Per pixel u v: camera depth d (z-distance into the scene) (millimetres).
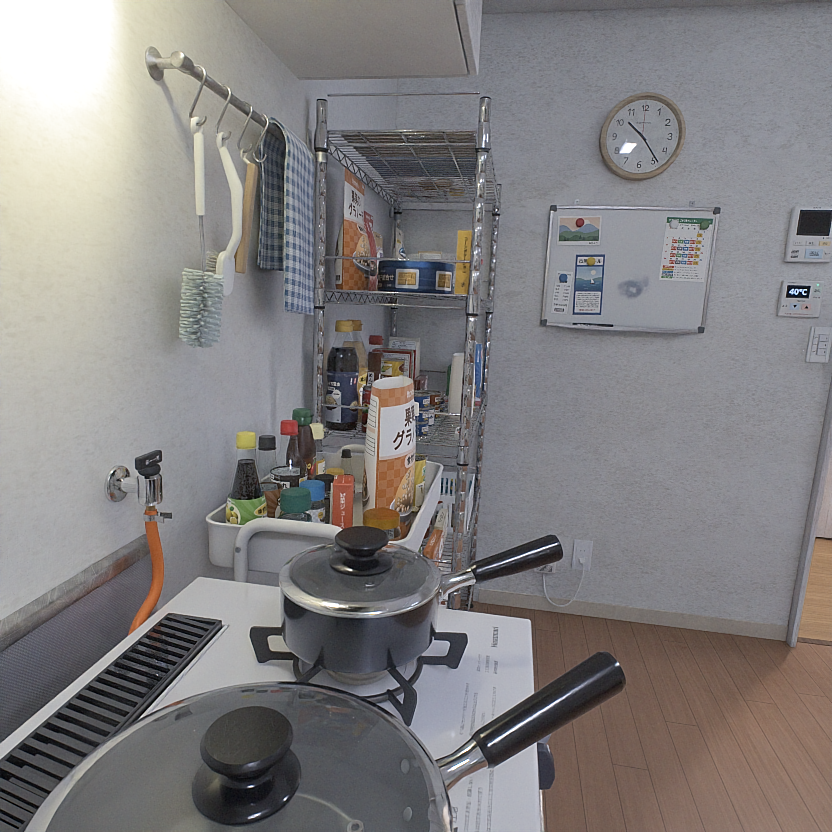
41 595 633
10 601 593
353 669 525
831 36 1857
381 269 1439
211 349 950
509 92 2047
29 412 598
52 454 633
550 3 1927
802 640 2206
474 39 1043
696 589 2232
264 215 1056
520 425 2241
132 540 783
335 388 1424
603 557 2273
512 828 427
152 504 726
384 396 897
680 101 1961
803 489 2104
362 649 521
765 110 1923
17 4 549
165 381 830
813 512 2073
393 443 924
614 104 1997
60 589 644
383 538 579
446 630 684
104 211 684
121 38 690
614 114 1971
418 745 362
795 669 2024
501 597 2366
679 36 1929
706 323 2065
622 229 2050
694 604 2244
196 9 837
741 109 1934
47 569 638
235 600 730
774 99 1914
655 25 1936
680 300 2057
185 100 827
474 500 2265
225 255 875
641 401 2149
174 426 861
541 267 2129
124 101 703
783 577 2169
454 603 1412
